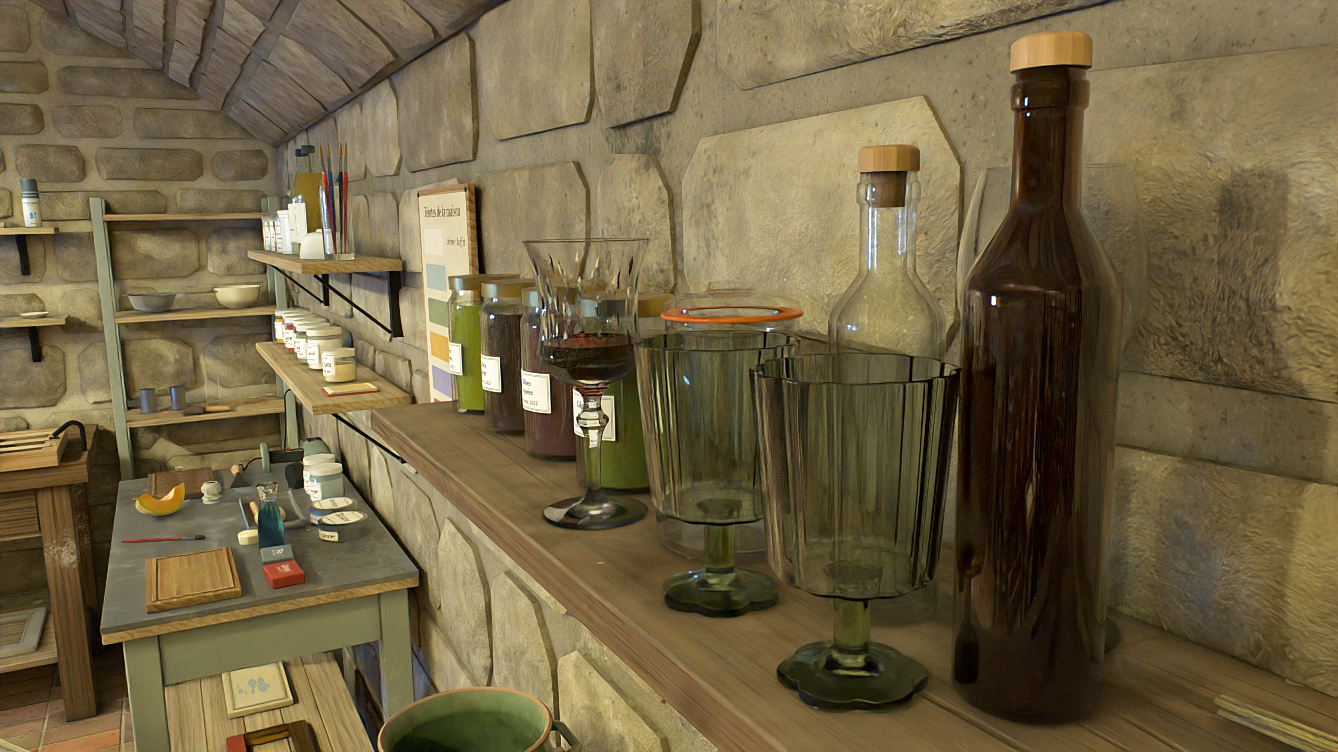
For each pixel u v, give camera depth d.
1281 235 0.444
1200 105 0.475
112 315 3.442
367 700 3.114
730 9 0.840
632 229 1.037
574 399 0.774
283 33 2.201
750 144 0.821
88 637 3.243
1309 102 0.430
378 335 2.323
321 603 1.995
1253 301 0.458
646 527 0.683
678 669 0.474
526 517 0.711
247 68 2.782
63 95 3.554
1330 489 0.440
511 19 1.310
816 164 0.744
